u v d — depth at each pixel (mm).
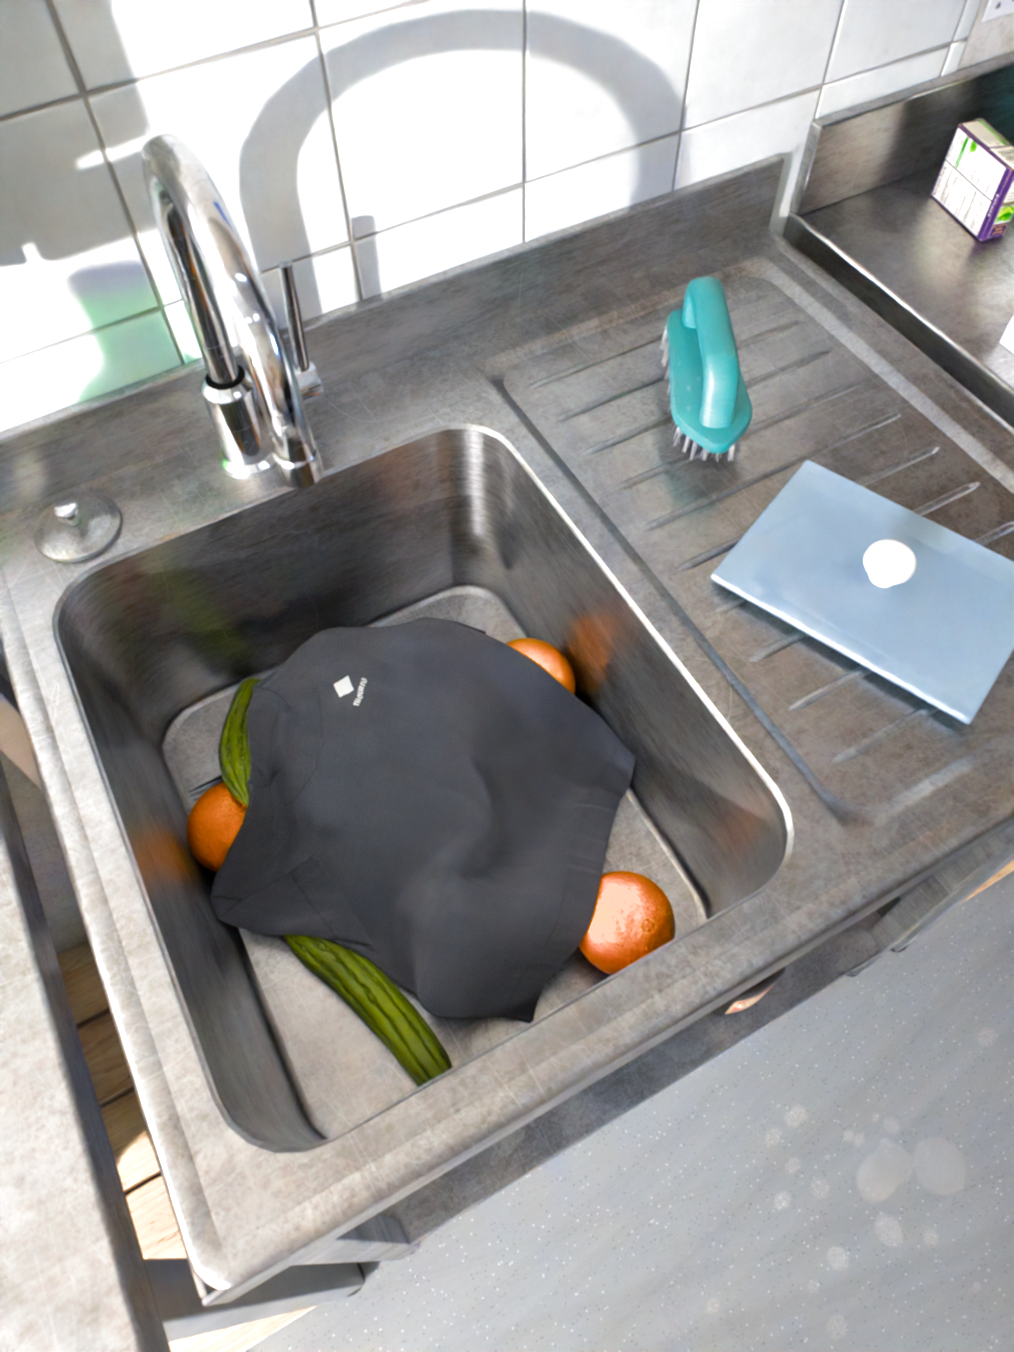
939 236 907
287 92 619
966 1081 1321
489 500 840
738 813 657
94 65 553
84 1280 465
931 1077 1325
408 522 846
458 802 744
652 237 860
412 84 656
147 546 724
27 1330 454
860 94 868
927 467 754
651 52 729
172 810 773
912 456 757
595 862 730
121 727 739
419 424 784
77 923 1318
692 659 654
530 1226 1239
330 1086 698
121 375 715
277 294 730
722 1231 1231
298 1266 896
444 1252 1225
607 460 766
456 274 785
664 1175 1268
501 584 914
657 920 690
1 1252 472
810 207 926
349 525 812
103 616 743
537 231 807
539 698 792
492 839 734
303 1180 487
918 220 922
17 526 736
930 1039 1352
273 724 779
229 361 682
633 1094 1178
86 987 1254
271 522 767
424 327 809
